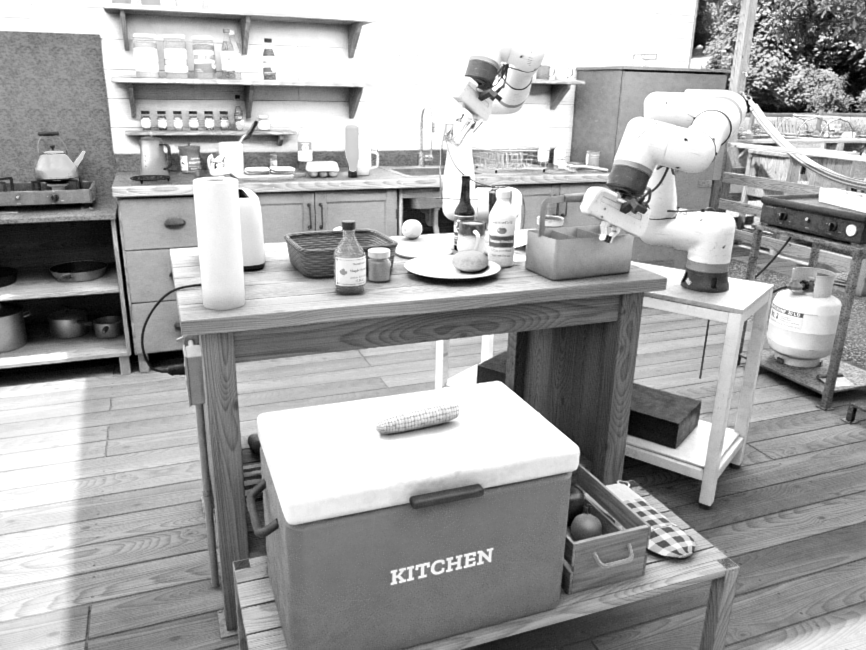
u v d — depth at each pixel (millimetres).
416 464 1302
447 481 1289
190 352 1755
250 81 3509
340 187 3452
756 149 5730
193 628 1829
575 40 4349
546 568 1444
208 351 1578
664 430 2496
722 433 2297
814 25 21581
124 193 3117
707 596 1984
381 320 1722
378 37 3927
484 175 3796
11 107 3404
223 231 1525
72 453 2679
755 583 2040
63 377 3365
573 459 1381
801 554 2173
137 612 1881
